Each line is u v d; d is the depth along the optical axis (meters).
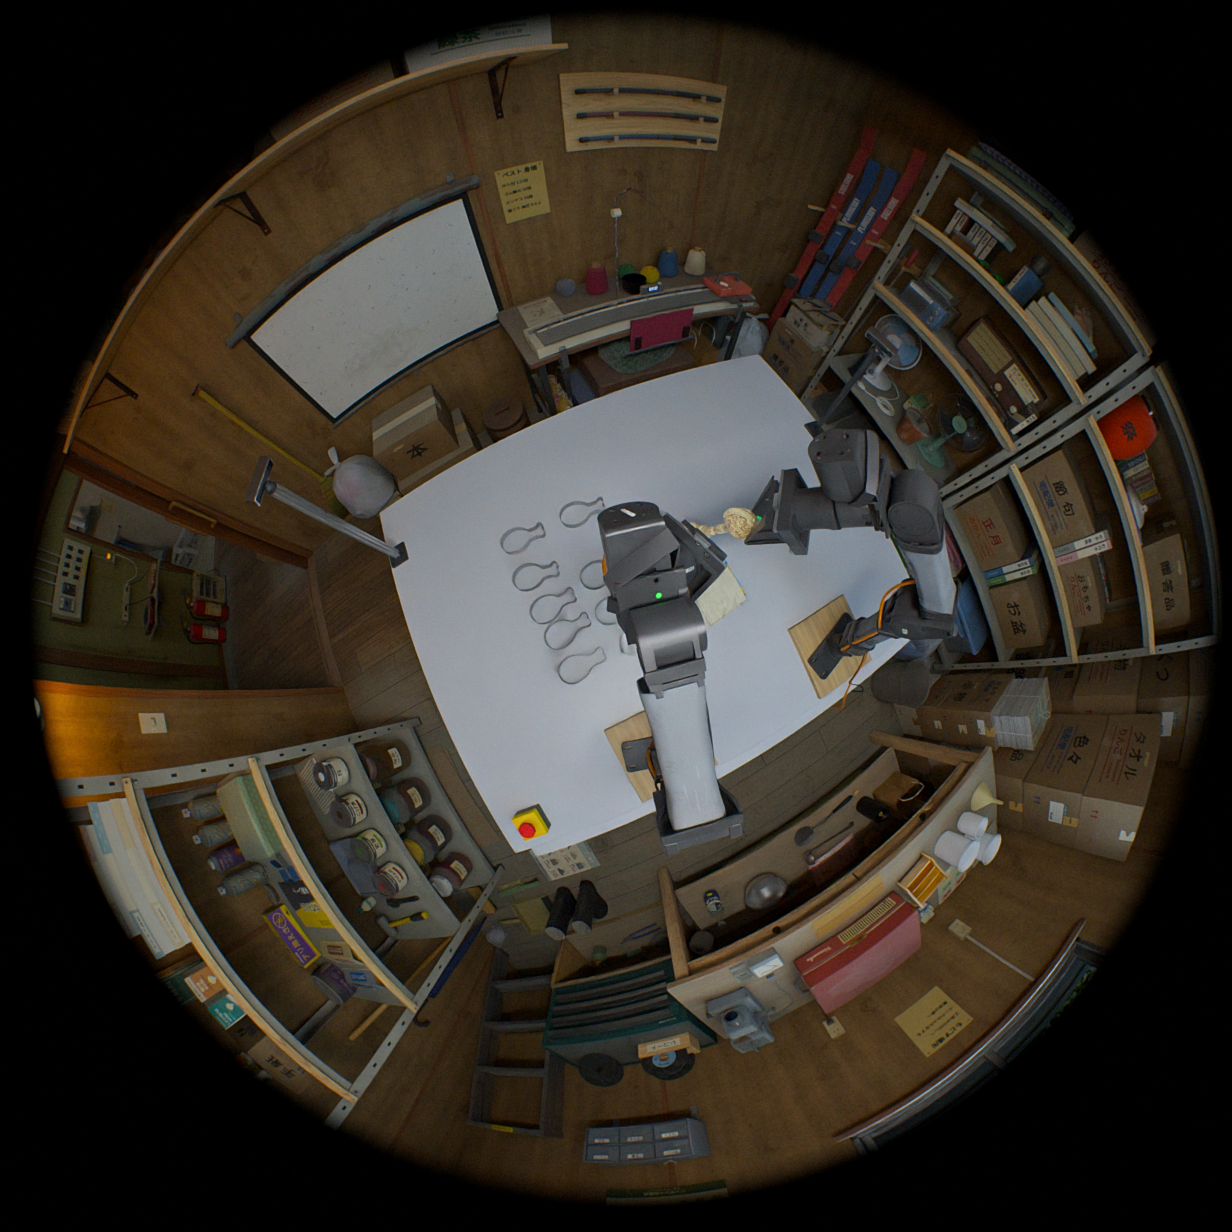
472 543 0.854
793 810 1.394
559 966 0.997
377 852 0.786
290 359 0.609
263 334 0.433
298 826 0.745
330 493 1.305
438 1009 0.606
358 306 0.636
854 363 1.240
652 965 0.877
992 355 0.532
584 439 0.901
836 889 0.712
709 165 0.531
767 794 1.411
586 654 0.812
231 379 0.453
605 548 0.324
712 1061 0.420
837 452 0.285
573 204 0.649
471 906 1.292
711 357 1.441
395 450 1.138
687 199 0.717
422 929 0.792
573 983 0.860
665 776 0.302
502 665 0.807
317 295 0.479
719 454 0.896
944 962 0.332
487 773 0.765
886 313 1.000
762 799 1.408
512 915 1.292
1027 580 0.765
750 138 0.361
